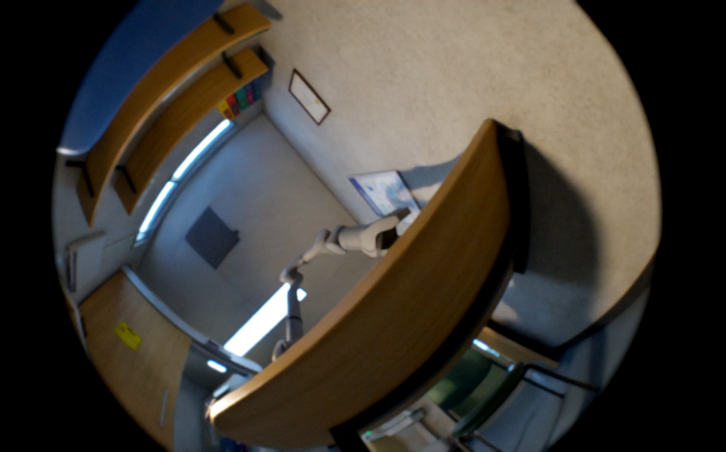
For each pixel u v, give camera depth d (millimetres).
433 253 240
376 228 369
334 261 2349
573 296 291
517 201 370
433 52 282
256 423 139
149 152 454
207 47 283
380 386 258
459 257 279
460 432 188
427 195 790
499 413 605
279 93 1034
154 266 1201
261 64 661
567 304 333
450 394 527
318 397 192
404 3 197
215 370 1581
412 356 278
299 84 779
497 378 1522
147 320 622
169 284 1321
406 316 238
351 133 859
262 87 1139
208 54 297
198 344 1072
